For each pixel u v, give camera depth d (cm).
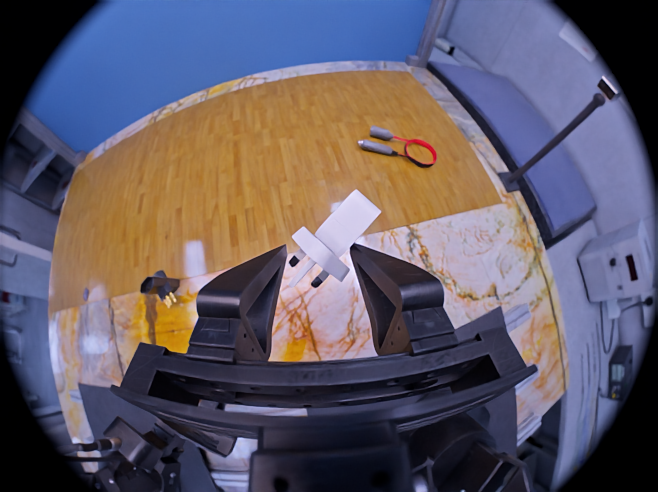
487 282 34.2
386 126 44.7
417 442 20.4
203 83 49.4
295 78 51.3
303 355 30.8
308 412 25.0
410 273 8.4
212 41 37.2
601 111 26.8
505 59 61.2
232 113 46.4
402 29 44.0
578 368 31.6
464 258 35.6
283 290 33.8
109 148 46.1
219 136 43.8
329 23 41.1
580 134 42.5
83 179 42.7
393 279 8.0
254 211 37.6
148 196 39.1
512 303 32.8
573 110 40.6
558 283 40.6
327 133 43.5
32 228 61.1
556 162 49.4
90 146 45.4
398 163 41.3
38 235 67.2
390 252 35.8
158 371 5.2
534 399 25.8
